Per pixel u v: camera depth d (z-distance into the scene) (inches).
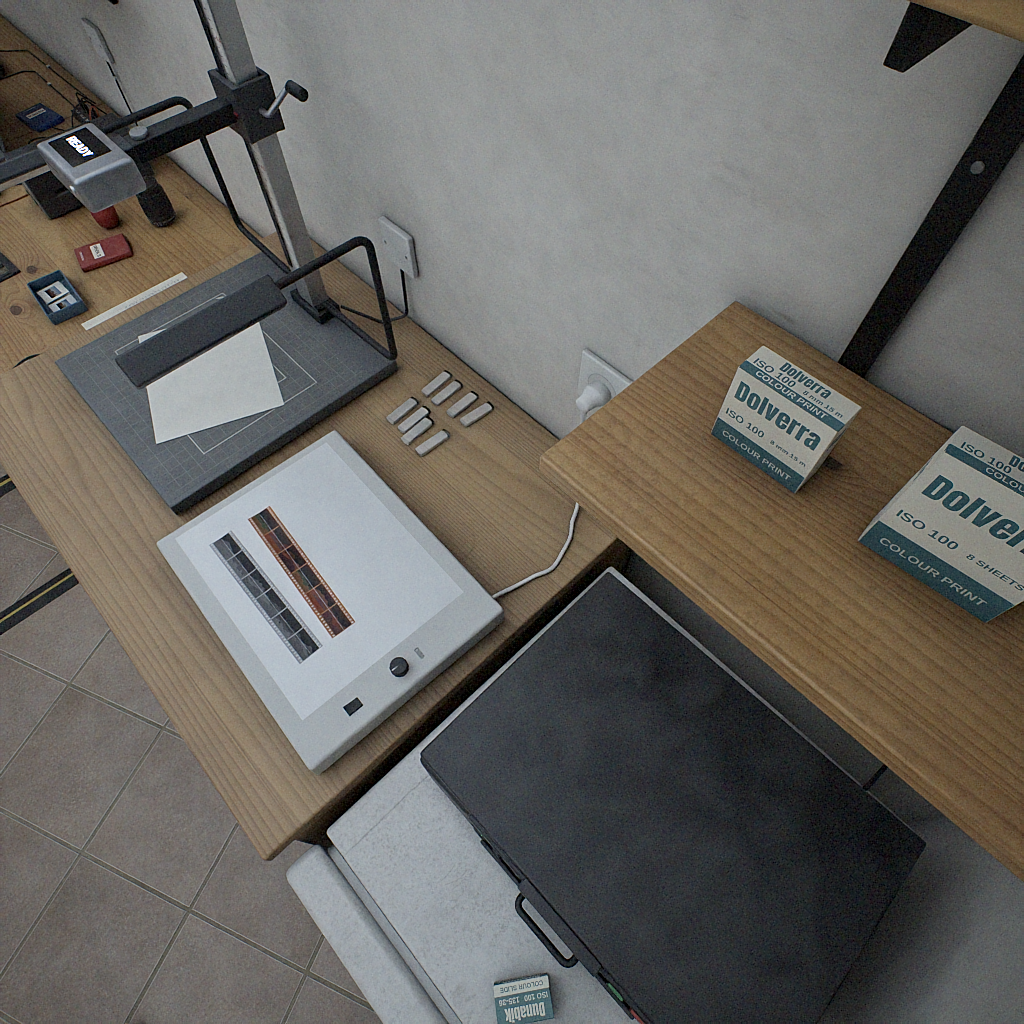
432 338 45.64
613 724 27.64
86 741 65.11
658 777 26.55
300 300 44.89
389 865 30.02
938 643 17.04
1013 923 23.91
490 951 28.31
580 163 25.99
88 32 60.22
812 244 20.80
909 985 26.33
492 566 36.52
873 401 21.24
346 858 30.20
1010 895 25.27
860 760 37.87
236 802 30.35
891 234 18.82
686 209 23.57
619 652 29.27
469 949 28.35
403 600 33.71
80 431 41.60
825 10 16.69
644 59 21.23
